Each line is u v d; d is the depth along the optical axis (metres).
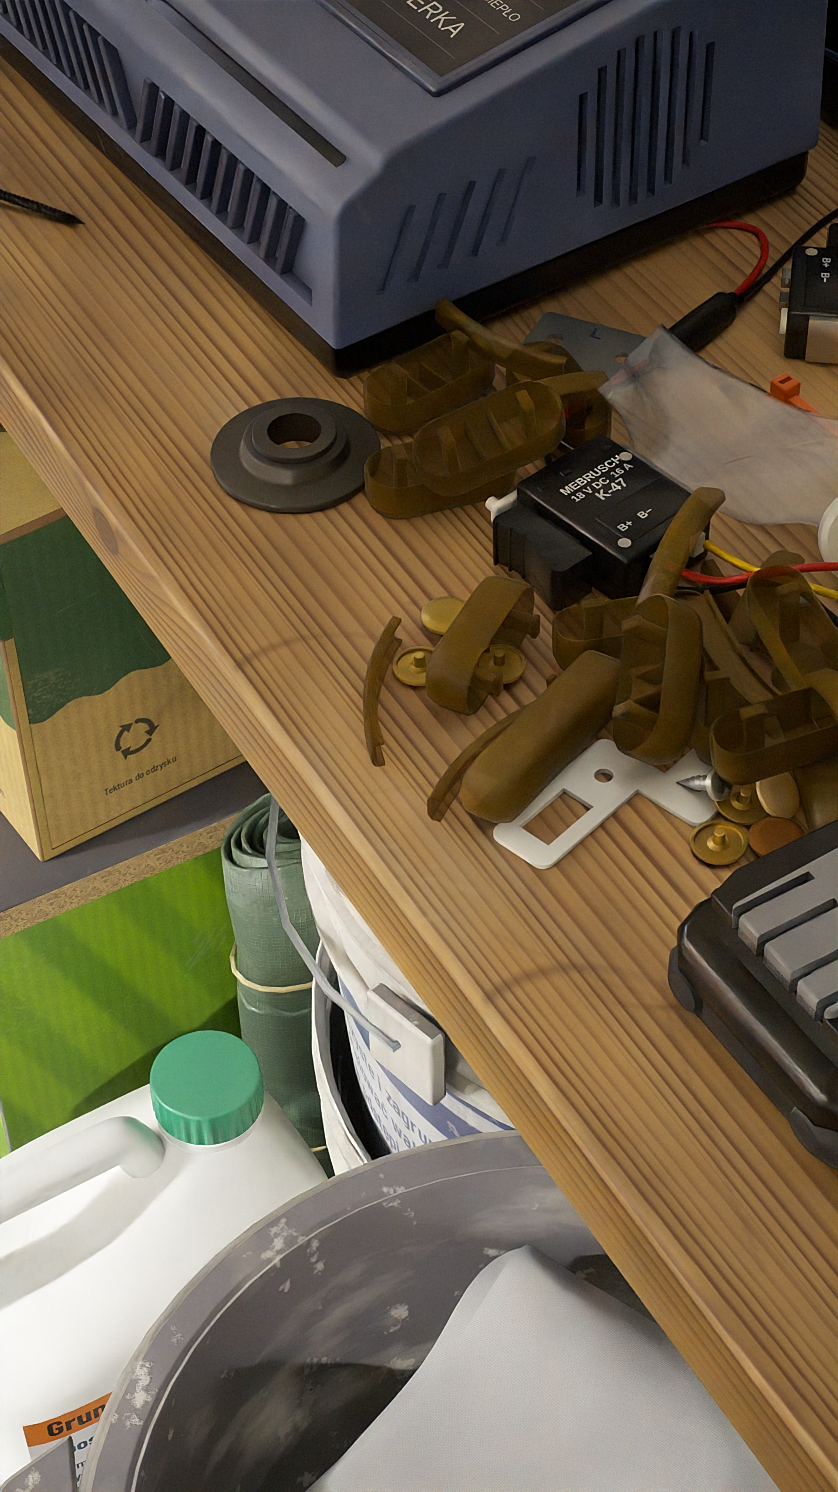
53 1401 1.141
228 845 1.217
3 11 0.814
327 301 0.702
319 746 0.634
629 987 0.582
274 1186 1.172
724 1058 0.568
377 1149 1.117
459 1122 0.996
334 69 0.702
